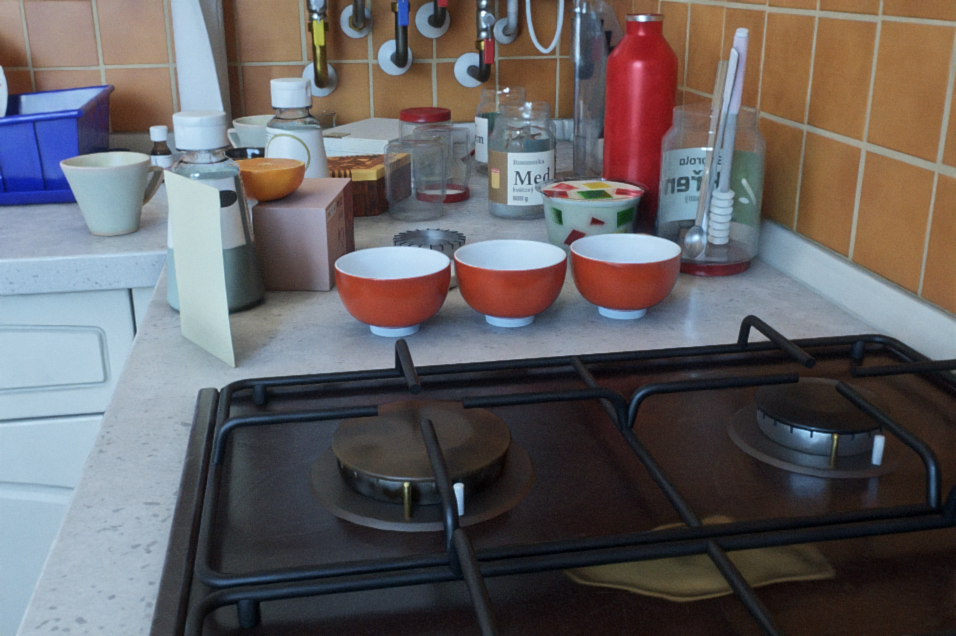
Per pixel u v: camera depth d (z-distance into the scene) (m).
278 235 0.877
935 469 0.489
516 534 0.501
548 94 1.637
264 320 0.820
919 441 0.500
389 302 0.746
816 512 0.519
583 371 0.656
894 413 0.632
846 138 0.854
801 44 0.917
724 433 0.607
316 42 1.452
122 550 0.498
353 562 0.447
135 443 0.610
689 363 0.707
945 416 0.627
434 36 1.571
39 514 1.111
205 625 0.433
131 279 1.024
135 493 0.552
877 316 0.792
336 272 0.766
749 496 0.535
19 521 1.110
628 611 0.441
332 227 0.898
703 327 0.797
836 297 0.848
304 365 0.727
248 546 0.492
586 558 0.451
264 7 1.518
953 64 0.710
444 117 1.276
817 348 0.724
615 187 1.015
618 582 0.461
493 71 1.609
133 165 1.052
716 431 0.609
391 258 0.823
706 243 0.922
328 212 0.879
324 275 0.886
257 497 0.537
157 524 0.521
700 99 1.153
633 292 0.784
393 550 0.488
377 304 0.747
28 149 1.213
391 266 0.825
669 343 0.764
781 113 0.964
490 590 0.456
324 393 0.667
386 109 1.599
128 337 1.064
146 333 0.792
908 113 0.764
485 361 0.672
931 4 0.729
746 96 1.035
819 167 0.900
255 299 0.847
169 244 0.830
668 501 0.531
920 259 0.761
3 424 1.072
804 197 0.930
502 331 0.792
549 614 0.439
